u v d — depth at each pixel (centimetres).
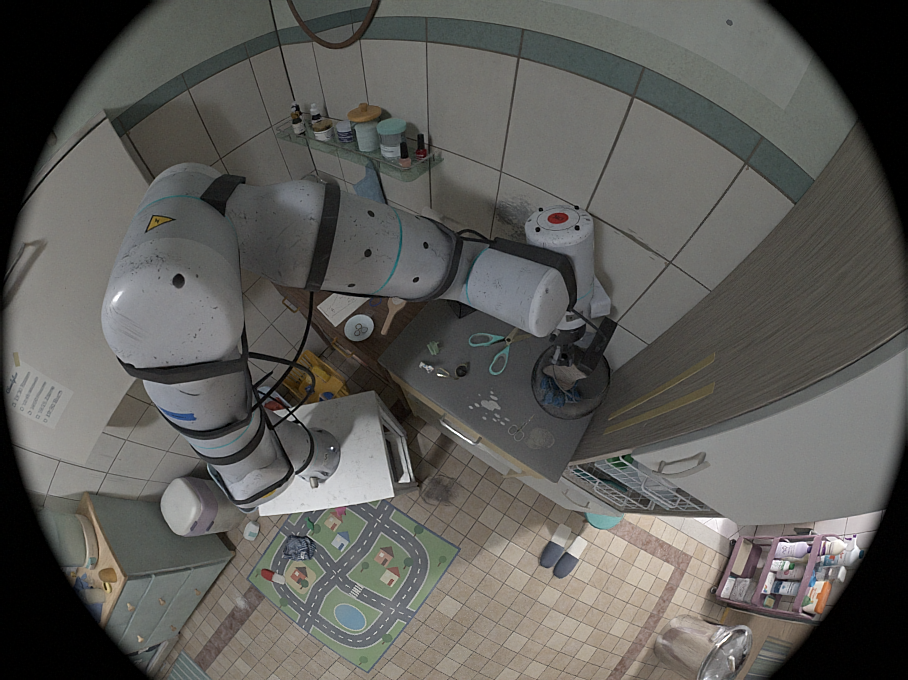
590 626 110.1
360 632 106.6
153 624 57.1
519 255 38.7
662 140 35.5
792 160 22.3
